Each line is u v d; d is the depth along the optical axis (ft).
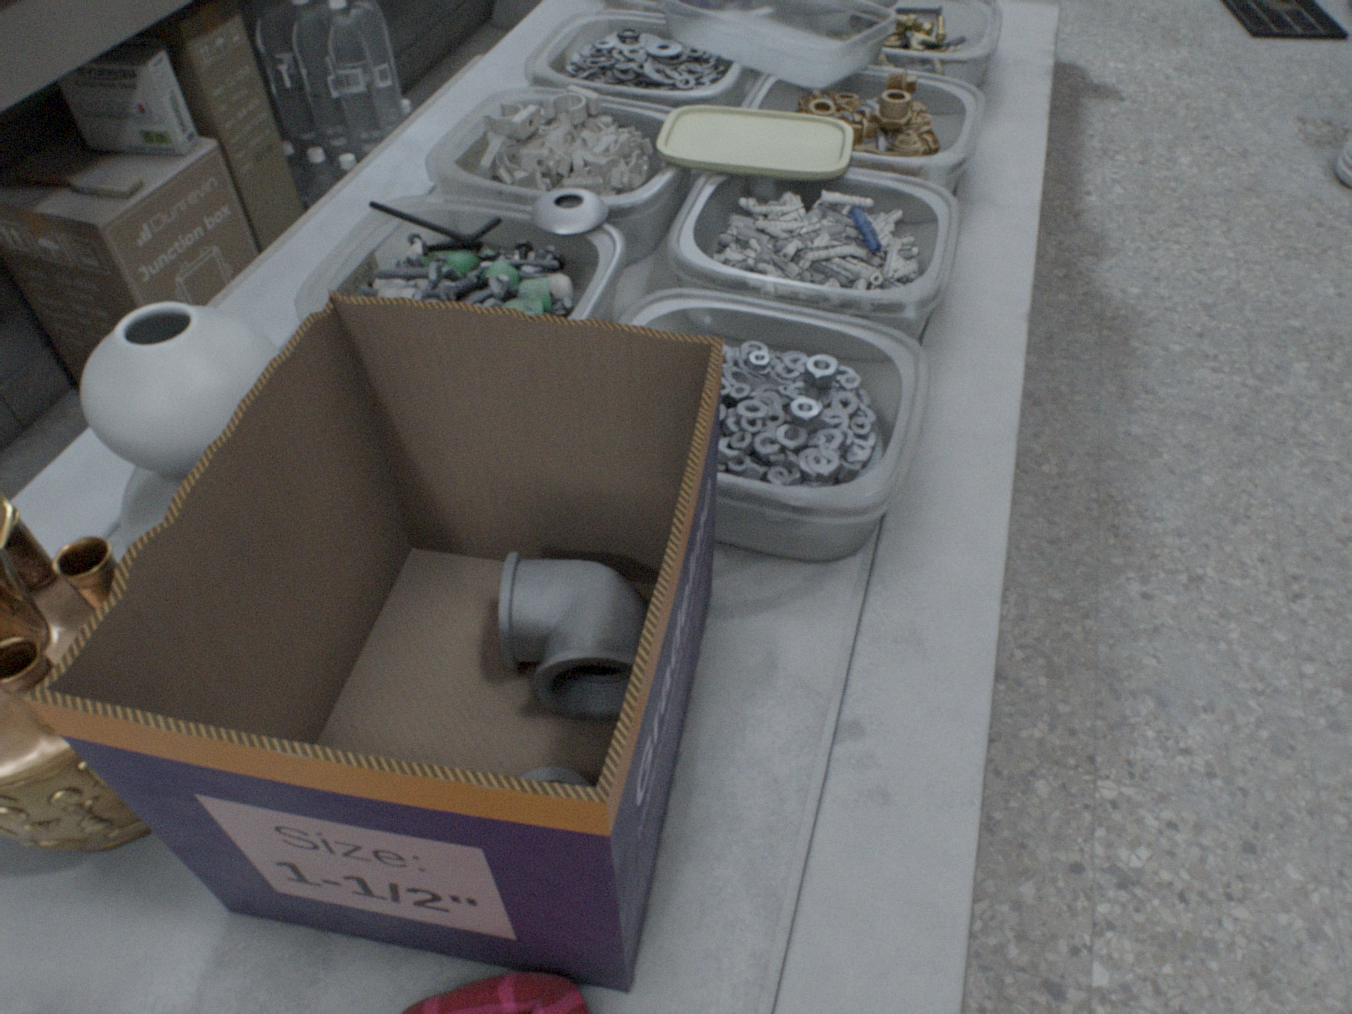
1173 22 10.438
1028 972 3.851
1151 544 5.383
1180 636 4.960
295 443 1.430
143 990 1.372
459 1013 1.308
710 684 1.720
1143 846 4.205
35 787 1.267
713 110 2.736
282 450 1.398
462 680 1.707
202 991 1.371
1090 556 5.322
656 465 1.611
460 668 1.724
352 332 1.515
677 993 1.372
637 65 3.009
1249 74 9.553
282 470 1.406
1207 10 10.673
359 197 2.815
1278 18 10.380
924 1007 1.343
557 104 2.650
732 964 1.399
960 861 1.484
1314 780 4.420
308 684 1.568
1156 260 7.308
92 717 0.985
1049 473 5.759
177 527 1.187
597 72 3.029
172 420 1.428
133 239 5.158
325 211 2.761
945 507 1.987
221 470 1.261
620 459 1.618
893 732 1.634
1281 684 4.767
